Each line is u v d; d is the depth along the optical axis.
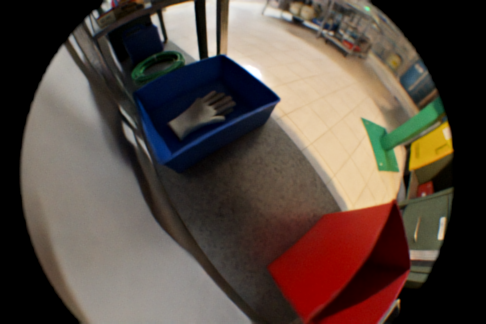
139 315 0.073
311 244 0.271
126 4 0.123
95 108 0.200
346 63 1.127
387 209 0.148
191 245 0.385
